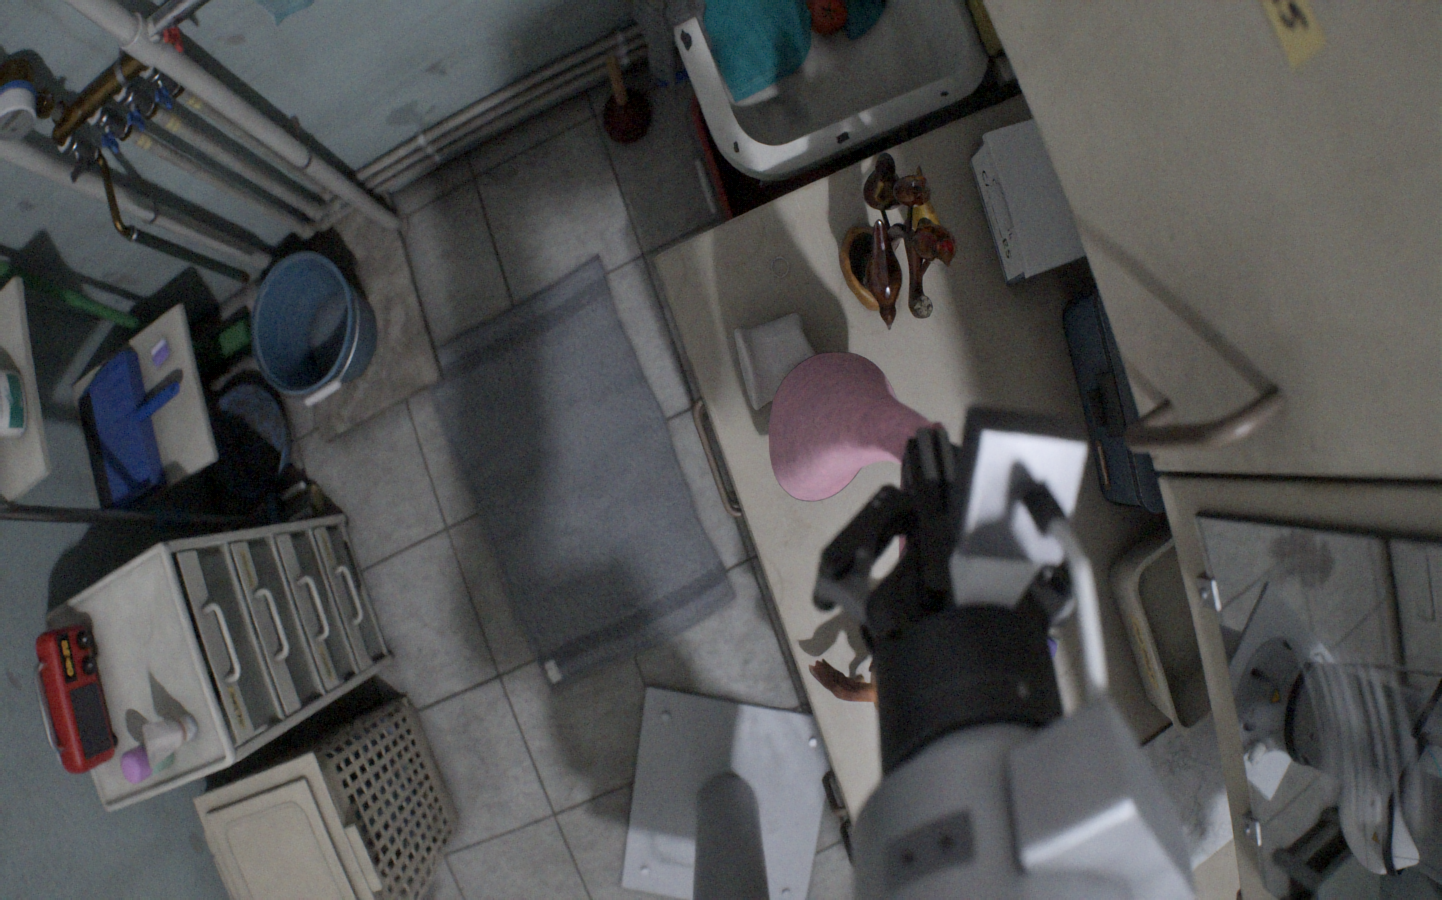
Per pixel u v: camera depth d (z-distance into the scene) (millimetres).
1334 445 257
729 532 1779
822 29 1135
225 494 1781
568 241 1798
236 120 1062
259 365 1519
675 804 1747
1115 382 794
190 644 1041
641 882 1741
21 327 890
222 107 1012
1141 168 340
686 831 1745
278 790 1212
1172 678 891
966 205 913
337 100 1337
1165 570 896
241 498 1692
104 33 823
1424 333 191
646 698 1754
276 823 1210
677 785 1748
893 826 244
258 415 1782
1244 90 248
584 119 1807
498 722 1766
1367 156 196
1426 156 169
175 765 1044
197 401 1317
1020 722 265
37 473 883
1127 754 210
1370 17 172
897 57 1167
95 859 978
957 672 279
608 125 1764
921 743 273
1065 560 351
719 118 996
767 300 909
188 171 1138
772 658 1771
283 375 1575
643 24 1230
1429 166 169
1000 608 296
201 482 1751
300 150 1263
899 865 233
